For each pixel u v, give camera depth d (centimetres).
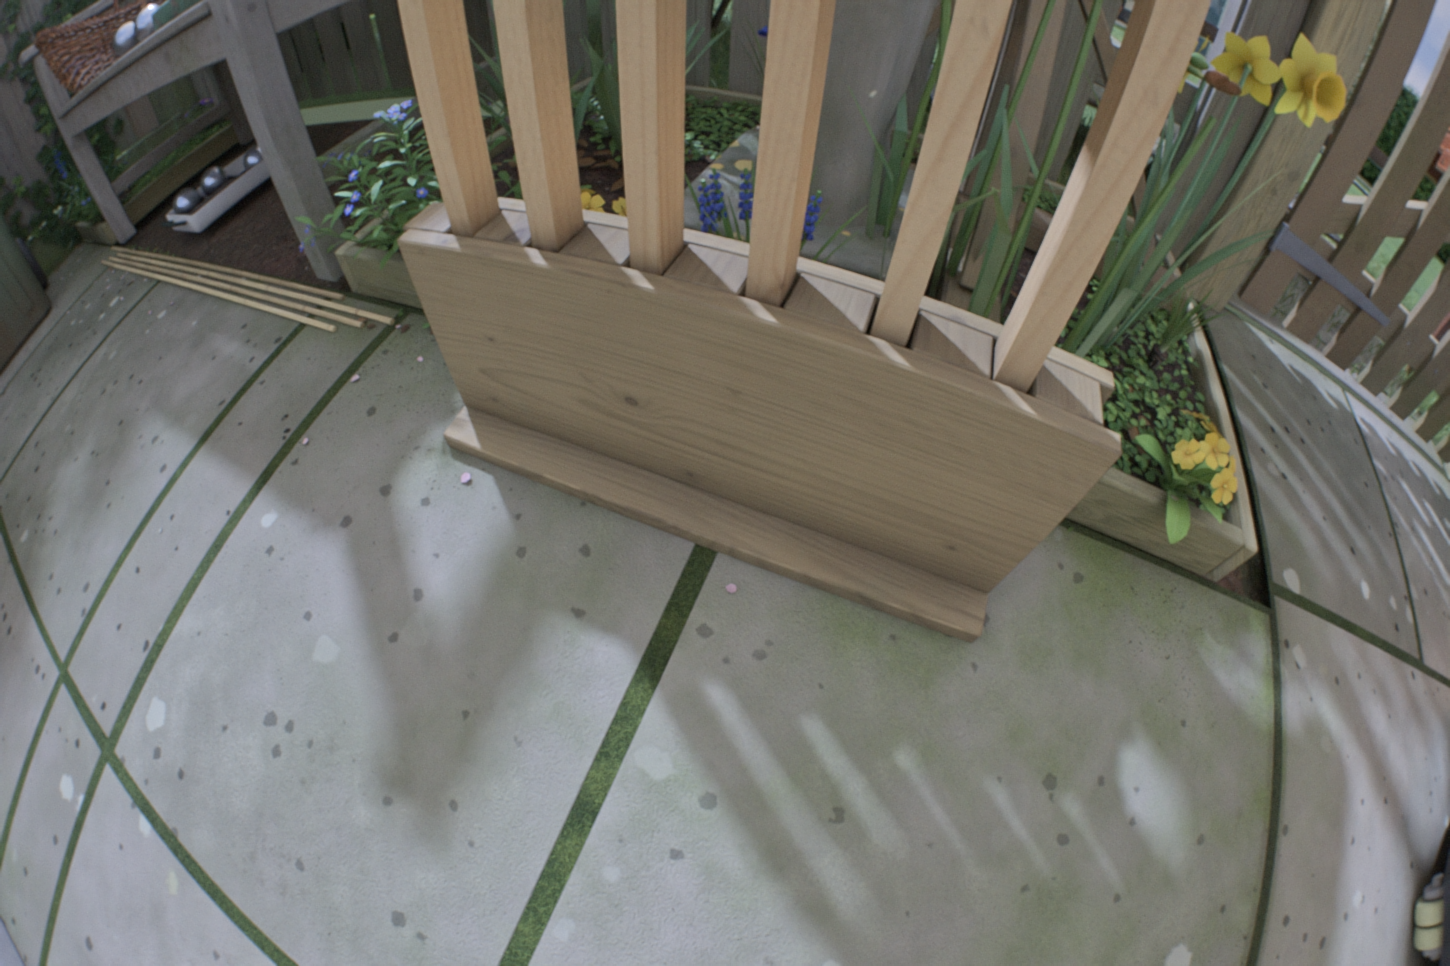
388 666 37.5
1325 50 28.7
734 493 43.2
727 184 54.0
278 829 29.5
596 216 34.2
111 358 57.1
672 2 19.5
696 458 41.4
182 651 35.6
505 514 44.9
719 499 44.4
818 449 35.4
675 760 35.6
